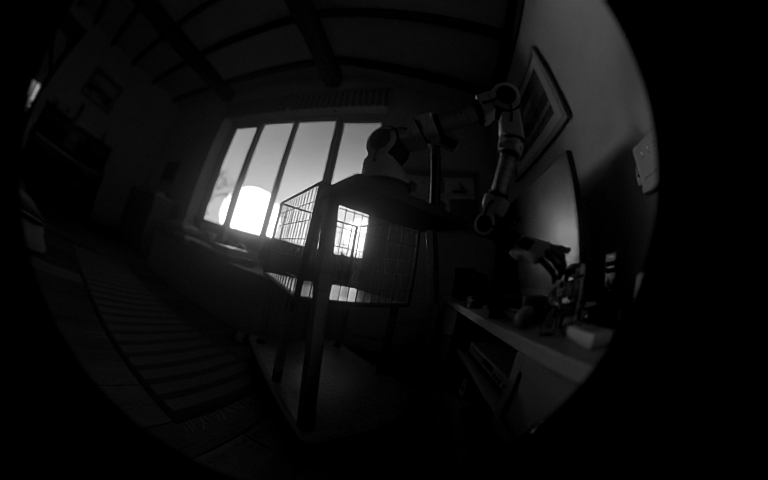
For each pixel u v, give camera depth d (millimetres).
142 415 158
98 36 1546
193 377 494
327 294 517
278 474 159
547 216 534
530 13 642
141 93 2744
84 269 708
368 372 726
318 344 444
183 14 1749
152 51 2274
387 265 1556
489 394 282
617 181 280
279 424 355
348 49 2084
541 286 476
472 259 1376
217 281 1369
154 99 3037
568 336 163
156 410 217
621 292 165
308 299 623
